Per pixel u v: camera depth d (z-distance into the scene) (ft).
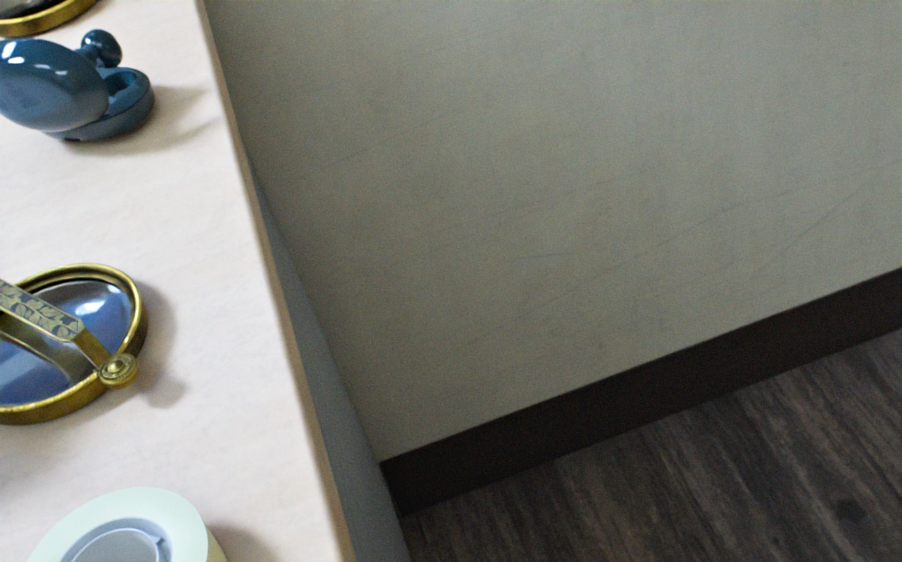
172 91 1.702
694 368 3.966
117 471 1.182
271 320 1.301
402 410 3.670
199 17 1.855
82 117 1.541
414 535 3.955
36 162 1.635
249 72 2.735
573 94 3.065
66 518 1.068
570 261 3.465
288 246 3.107
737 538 3.702
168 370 1.275
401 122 2.957
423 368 3.574
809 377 4.107
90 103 1.530
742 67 3.179
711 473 3.899
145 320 1.320
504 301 3.491
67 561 1.043
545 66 2.980
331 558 1.054
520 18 2.864
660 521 3.803
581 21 2.924
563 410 3.899
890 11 3.209
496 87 2.976
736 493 3.823
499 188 3.198
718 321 3.857
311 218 3.069
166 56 1.780
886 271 3.955
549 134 3.128
